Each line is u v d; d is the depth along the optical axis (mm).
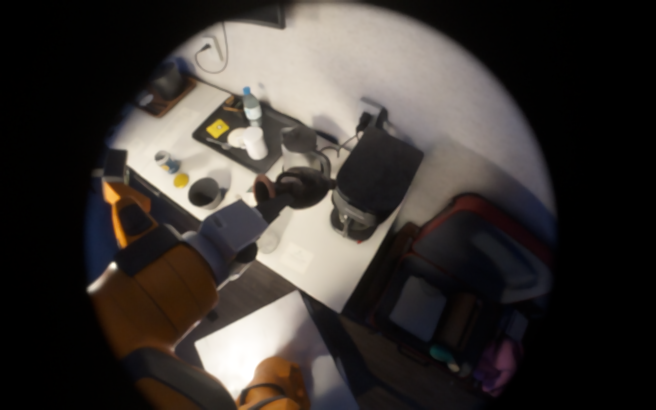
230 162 806
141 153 820
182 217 1639
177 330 151
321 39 503
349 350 1393
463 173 624
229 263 212
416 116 559
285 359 662
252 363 656
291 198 309
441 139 573
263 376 522
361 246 720
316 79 635
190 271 161
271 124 855
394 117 604
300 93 725
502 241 713
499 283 889
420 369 1358
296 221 741
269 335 682
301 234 728
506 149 472
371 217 496
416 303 913
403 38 398
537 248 568
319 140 840
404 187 483
